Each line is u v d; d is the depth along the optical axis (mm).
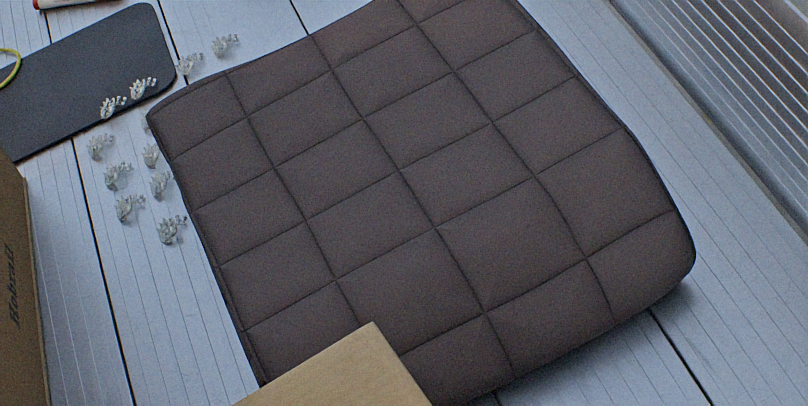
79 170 1399
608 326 1022
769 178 1101
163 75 1453
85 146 1413
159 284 1234
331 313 998
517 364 1009
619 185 1017
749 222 1086
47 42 1583
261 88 1203
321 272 1027
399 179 1076
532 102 1094
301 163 1124
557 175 1028
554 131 1062
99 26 1562
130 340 1193
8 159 1368
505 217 1015
